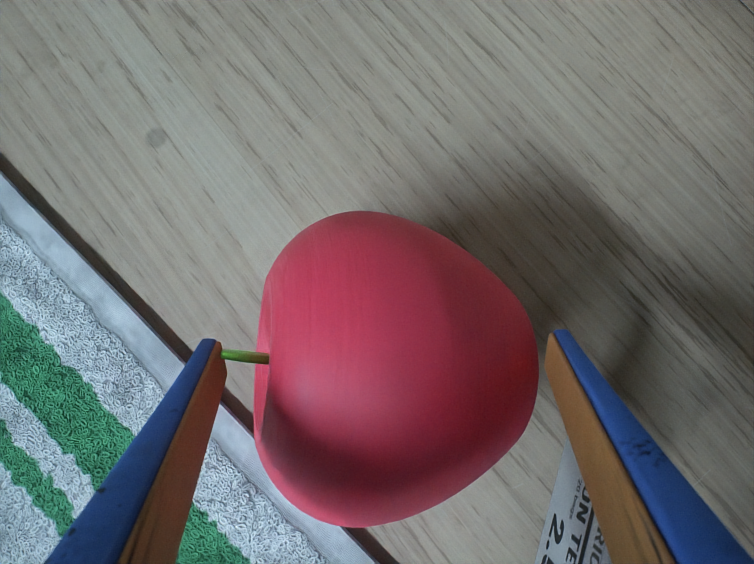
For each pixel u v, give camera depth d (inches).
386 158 8.11
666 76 8.17
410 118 8.19
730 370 7.50
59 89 8.45
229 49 8.46
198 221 8.05
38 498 7.35
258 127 8.25
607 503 4.11
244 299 7.86
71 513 7.31
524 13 8.40
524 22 8.37
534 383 5.63
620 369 7.54
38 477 7.39
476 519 7.30
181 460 4.30
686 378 7.50
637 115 8.09
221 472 7.33
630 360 7.56
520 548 7.23
